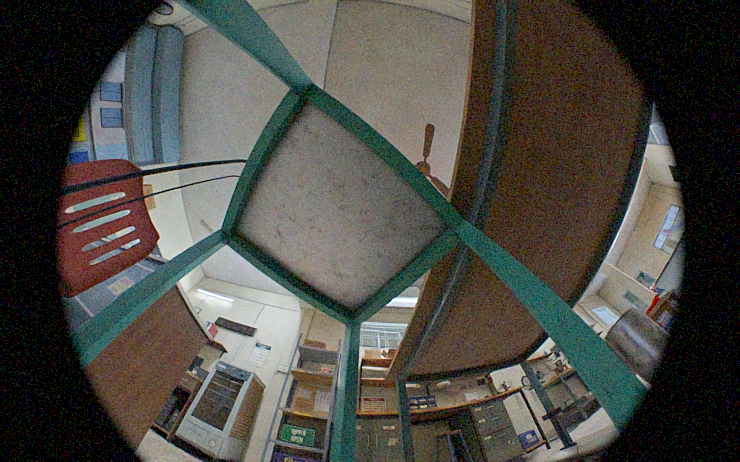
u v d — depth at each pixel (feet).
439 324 1.566
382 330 10.621
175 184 7.323
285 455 2.977
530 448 2.383
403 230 1.110
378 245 1.156
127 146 3.417
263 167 0.915
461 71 5.616
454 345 1.989
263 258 1.159
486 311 1.707
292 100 0.694
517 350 2.306
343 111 0.733
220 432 2.599
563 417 3.356
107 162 0.666
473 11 0.544
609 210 1.110
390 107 6.655
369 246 1.159
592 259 1.443
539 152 0.962
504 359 2.414
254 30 0.227
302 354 7.059
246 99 6.092
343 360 1.057
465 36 4.681
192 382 3.480
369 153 0.910
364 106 6.645
